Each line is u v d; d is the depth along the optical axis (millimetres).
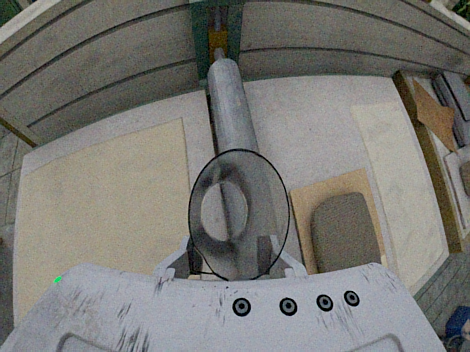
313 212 293
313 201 307
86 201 303
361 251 262
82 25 249
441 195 420
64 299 61
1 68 209
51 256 266
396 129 376
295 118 365
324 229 272
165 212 305
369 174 338
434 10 297
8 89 252
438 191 433
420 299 976
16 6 816
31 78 268
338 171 337
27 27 191
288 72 514
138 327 60
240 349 55
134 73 391
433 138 450
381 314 56
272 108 369
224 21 346
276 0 322
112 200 304
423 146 485
